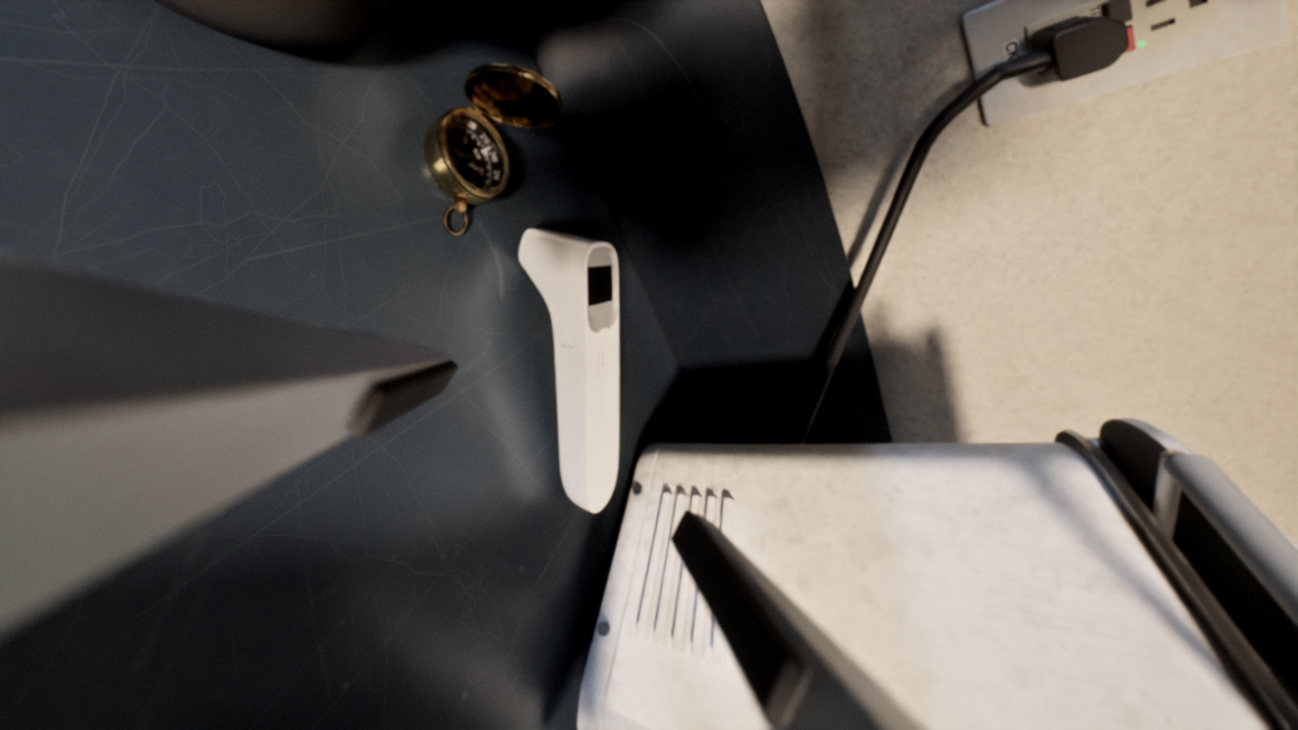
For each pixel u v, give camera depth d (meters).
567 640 0.172
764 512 0.181
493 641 0.143
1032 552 0.119
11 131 0.083
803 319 0.292
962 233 0.235
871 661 0.120
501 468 0.173
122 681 0.072
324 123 0.153
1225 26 0.145
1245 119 0.155
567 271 0.191
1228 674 0.080
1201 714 0.079
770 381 0.328
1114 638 0.095
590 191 0.319
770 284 0.294
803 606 0.143
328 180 0.148
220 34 0.129
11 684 0.062
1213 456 0.208
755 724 0.122
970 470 0.149
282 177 0.134
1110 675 0.091
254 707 0.087
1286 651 0.090
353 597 0.113
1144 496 0.131
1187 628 0.089
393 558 0.126
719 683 0.136
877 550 0.145
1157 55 0.160
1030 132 0.199
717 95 0.258
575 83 0.301
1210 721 0.077
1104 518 0.115
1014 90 0.192
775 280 0.291
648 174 0.305
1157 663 0.088
